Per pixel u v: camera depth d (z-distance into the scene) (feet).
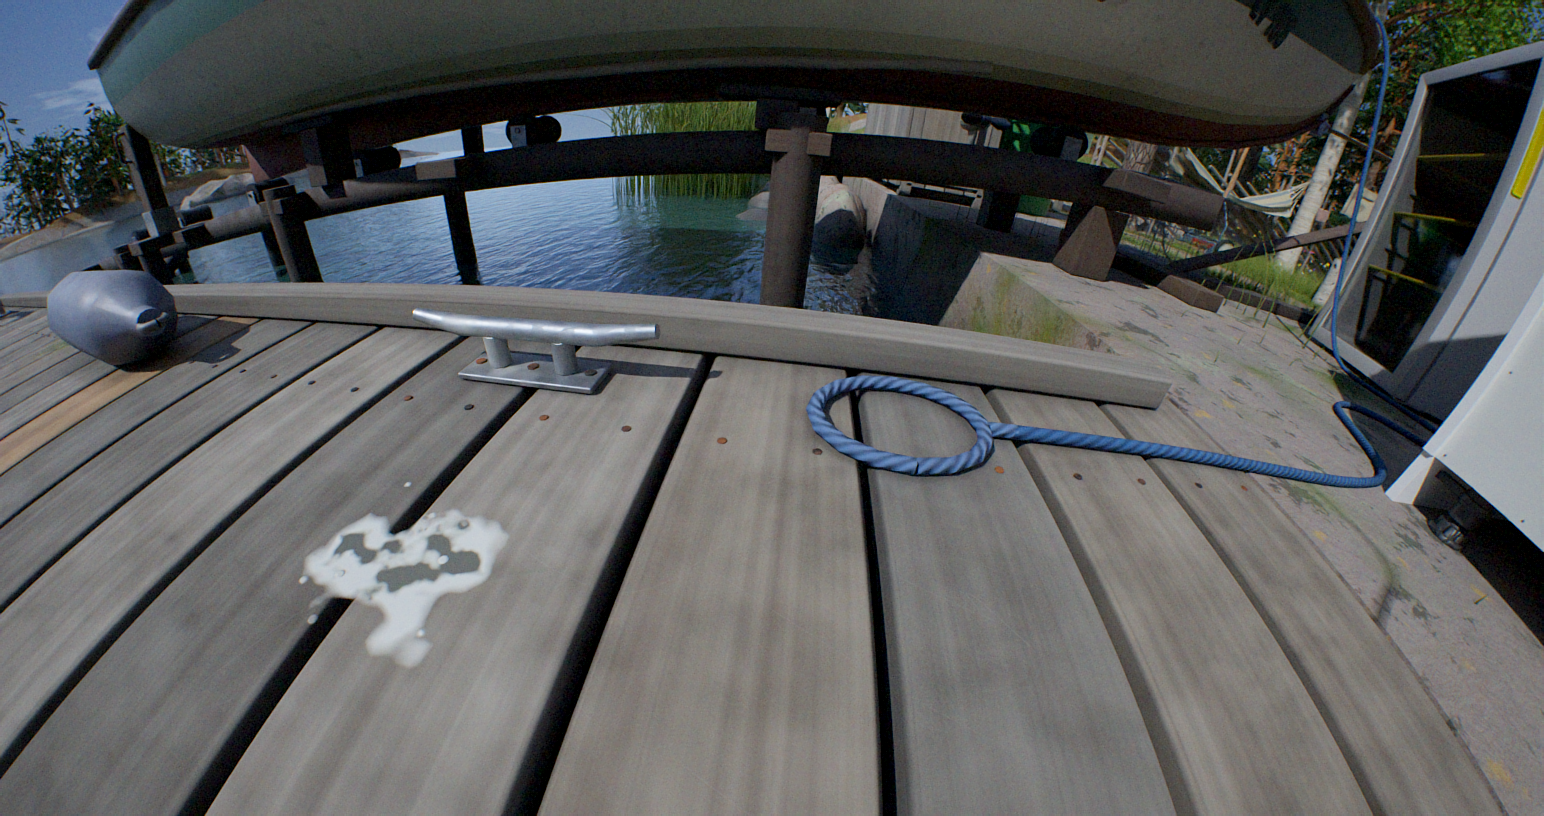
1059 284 2.549
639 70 2.404
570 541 0.660
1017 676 0.504
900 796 0.400
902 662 0.534
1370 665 0.401
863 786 0.388
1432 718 0.273
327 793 0.280
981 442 0.914
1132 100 2.373
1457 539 0.584
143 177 2.421
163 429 0.703
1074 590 0.627
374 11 1.548
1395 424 1.283
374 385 0.982
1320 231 3.098
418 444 0.813
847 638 0.557
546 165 2.822
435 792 0.321
